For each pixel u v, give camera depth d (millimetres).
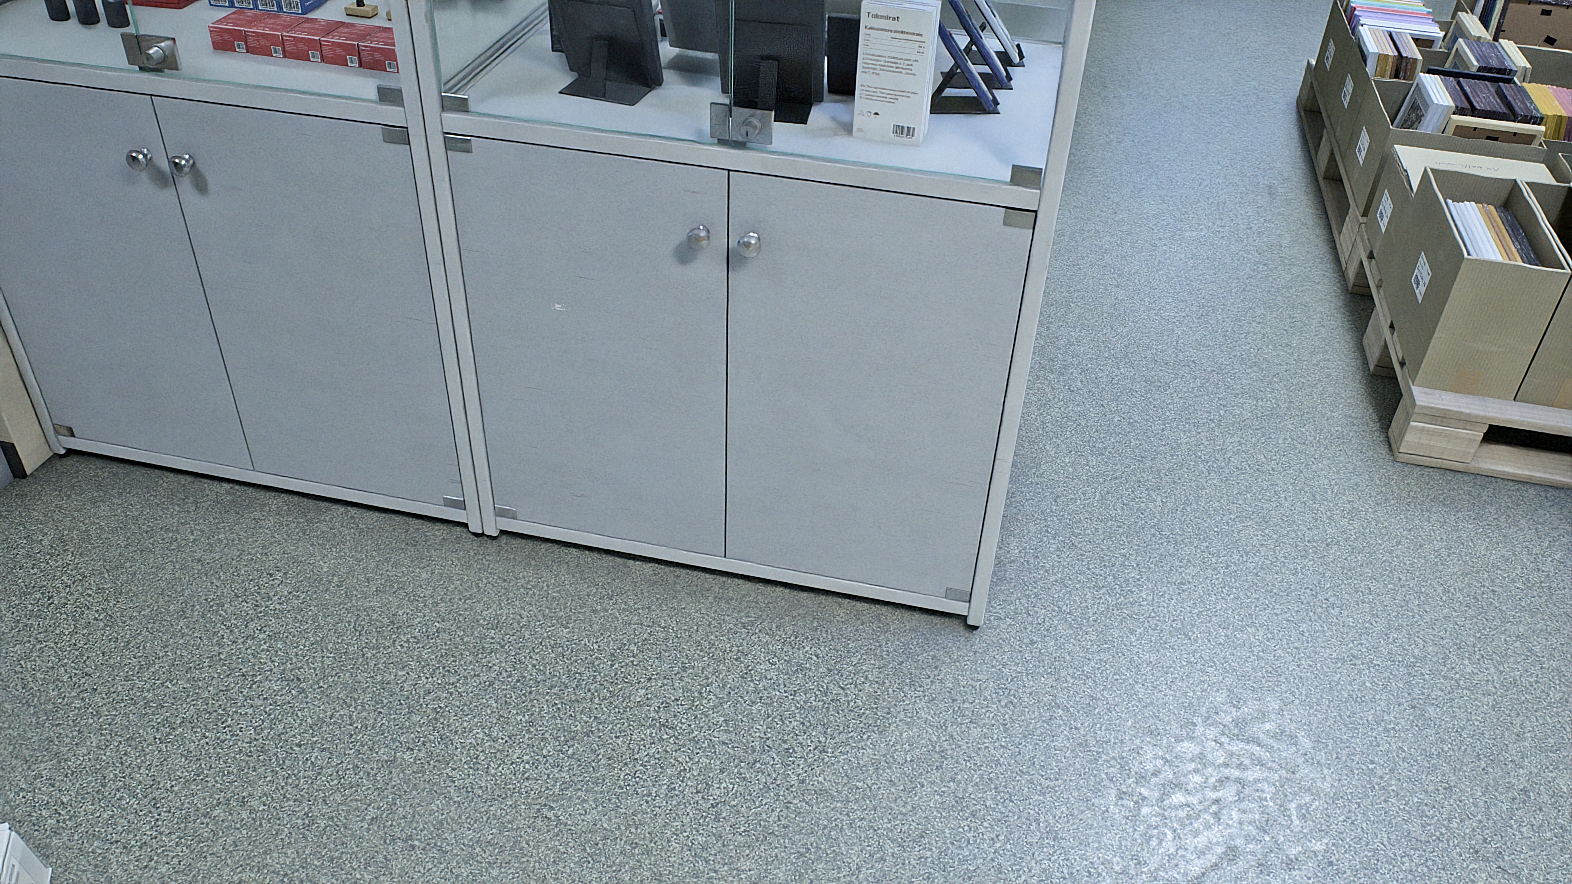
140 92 1831
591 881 1684
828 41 1775
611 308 1871
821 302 1784
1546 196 2600
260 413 2168
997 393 1807
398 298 1951
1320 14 4835
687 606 2110
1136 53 4384
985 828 1776
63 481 2306
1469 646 2102
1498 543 2321
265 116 1808
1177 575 2218
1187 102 4032
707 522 2083
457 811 1764
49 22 1986
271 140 1830
